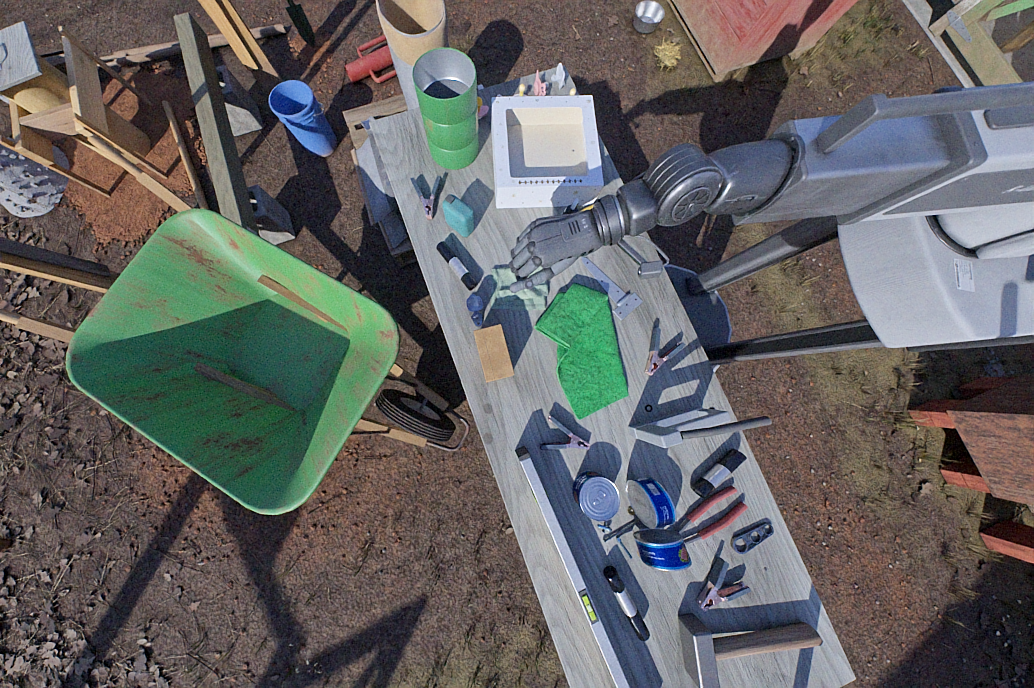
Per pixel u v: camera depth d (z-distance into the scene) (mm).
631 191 282
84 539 1146
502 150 518
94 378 668
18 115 1097
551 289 544
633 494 470
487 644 1124
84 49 1189
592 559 476
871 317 438
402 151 582
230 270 836
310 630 1120
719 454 505
